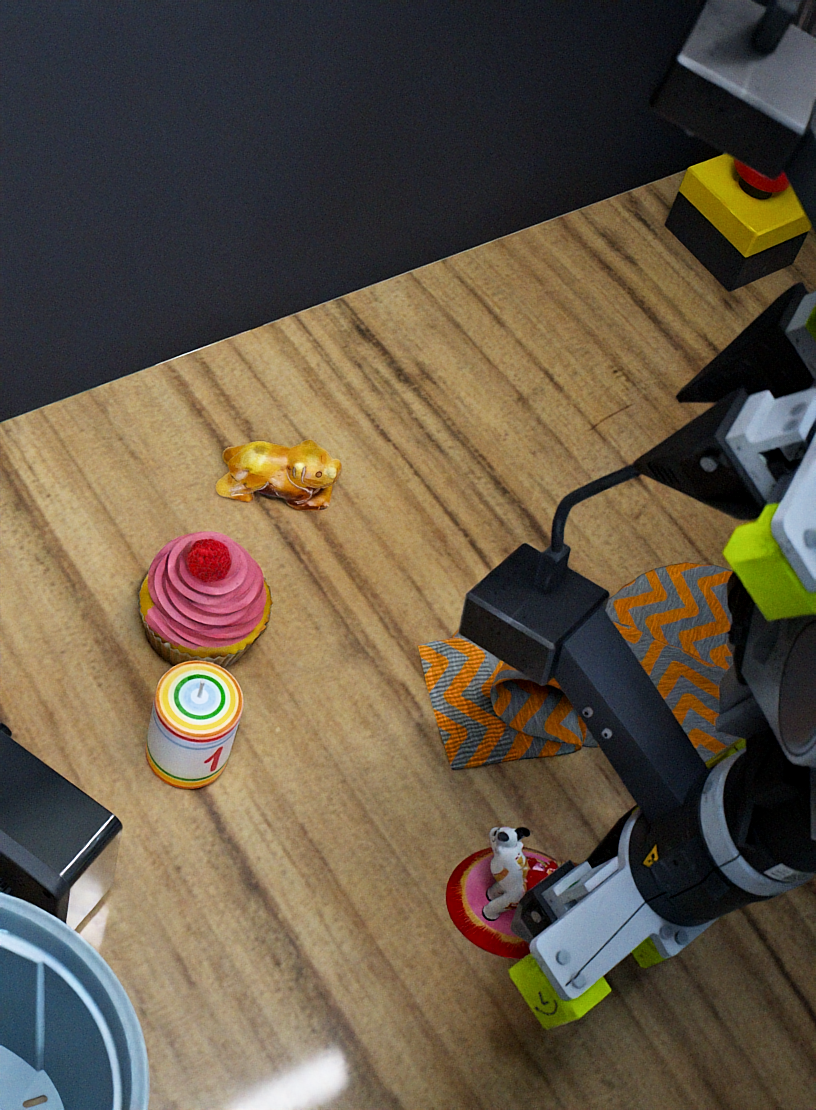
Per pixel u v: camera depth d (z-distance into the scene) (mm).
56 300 769
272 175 771
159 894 659
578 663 527
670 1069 596
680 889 500
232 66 695
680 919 524
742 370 484
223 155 741
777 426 424
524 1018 617
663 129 913
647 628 739
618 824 594
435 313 879
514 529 782
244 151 746
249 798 688
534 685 715
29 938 545
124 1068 510
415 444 818
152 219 754
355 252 858
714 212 879
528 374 850
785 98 360
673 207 914
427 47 747
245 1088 602
